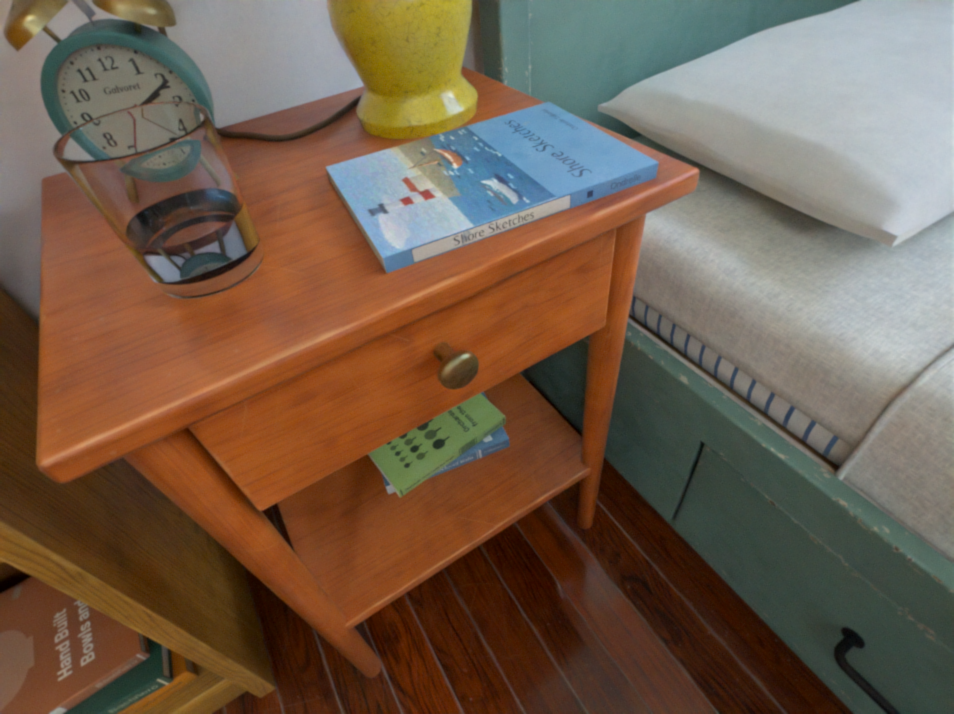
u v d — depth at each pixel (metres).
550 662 0.692
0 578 0.705
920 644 0.469
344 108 0.518
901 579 0.449
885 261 0.508
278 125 0.519
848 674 0.515
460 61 0.457
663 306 0.600
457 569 0.790
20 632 0.629
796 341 0.472
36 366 0.502
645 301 0.631
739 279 0.517
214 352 0.287
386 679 0.697
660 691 0.658
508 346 0.418
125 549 0.491
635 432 0.732
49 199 0.446
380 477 0.701
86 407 0.267
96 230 0.399
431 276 0.317
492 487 0.674
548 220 0.348
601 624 0.718
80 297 0.337
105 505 0.496
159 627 0.499
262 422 0.329
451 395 0.417
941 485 0.412
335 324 0.294
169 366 0.282
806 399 0.485
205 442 0.315
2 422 0.406
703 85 0.600
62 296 0.340
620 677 0.673
